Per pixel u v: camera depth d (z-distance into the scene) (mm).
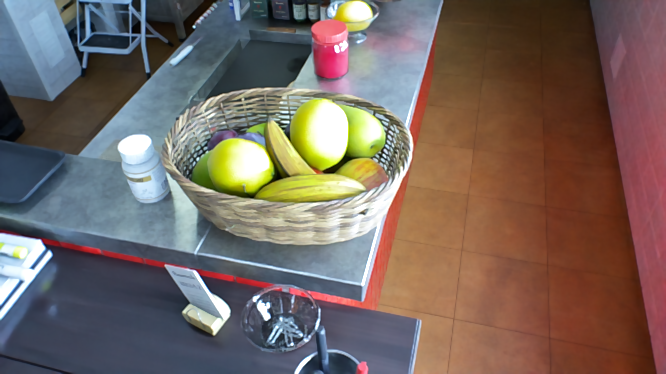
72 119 3019
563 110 2886
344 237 746
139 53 3540
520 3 3838
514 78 3133
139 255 798
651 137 2180
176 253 768
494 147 2685
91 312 754
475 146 2697
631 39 2667
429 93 3057
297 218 685
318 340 552
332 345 701
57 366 695
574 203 2380
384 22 1237
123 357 701
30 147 922
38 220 815
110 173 888
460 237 2264
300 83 1063
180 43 3617
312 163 739
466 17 3717
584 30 3513
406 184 2458
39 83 3087
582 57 3270
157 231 788
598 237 2233
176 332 725
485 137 2746
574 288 2054
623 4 2924
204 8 3999
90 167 901
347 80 1064
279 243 757
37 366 697
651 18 2409
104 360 699
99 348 712
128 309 755
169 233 784
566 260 2153
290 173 704
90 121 2997
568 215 2330
